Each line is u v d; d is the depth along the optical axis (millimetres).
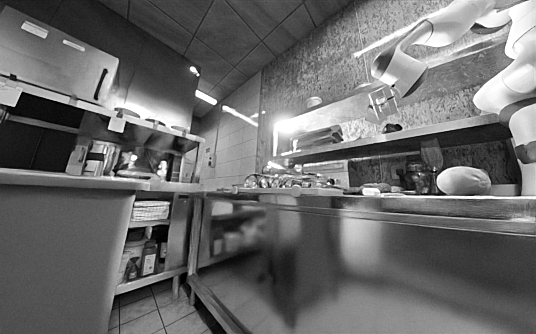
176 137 1228
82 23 1166
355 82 1126
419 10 900
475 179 268
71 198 259
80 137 1143
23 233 208
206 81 2337
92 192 286
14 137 1332
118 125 900
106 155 1029
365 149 802
